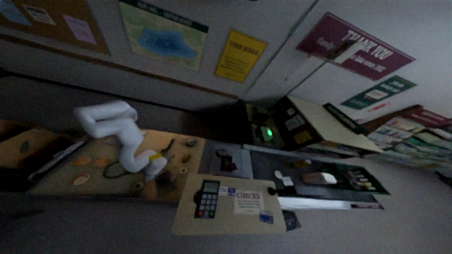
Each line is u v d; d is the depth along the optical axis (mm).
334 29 1165
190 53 1438
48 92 1834
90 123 405
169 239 1050
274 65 1522
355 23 1125
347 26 1140
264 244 1220
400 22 1103
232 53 1414
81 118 406
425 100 1902
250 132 1508
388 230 1779
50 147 860
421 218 2176
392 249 1579
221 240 1146
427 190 2984
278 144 1351
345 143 1125
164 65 1599
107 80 1870
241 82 1769
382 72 1523
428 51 1298
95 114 448
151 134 999
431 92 1763
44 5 1116
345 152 1355
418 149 2650
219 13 1112
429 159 3168
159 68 1641
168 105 2337
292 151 1369
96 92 2115
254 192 702
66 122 1565
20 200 968
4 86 1690
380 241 1613
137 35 1299
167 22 1186
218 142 1157
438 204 2668
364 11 1052
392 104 2014
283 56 1420
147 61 1561
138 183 699
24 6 1129
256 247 1184
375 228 1740
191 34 1265
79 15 1168
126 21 1195
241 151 1158
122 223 1039
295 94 1928
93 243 916
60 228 923
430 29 1136
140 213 1120
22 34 1353
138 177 736
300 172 1181
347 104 2061
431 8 1015
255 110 1936
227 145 1163
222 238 1159
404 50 1302
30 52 1533
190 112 2498
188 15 1135
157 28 1234
